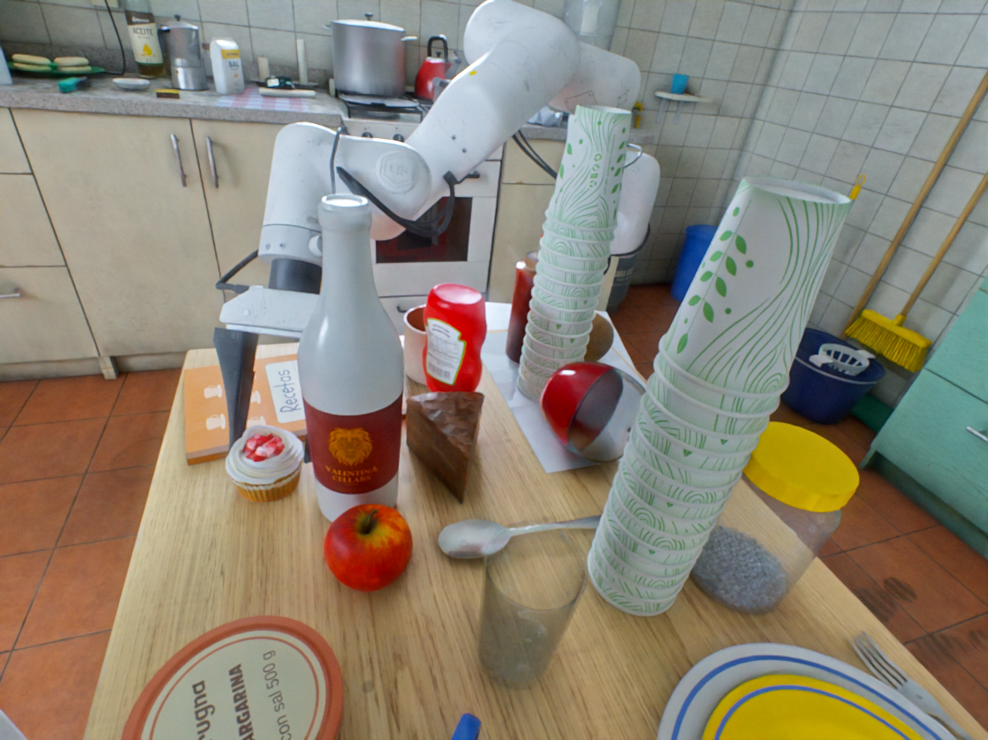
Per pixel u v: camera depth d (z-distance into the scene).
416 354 0.630
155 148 1.420
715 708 0.346
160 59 1.686
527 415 0.628
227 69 1.525
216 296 1.694
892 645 0.424
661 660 0.393
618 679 0.378
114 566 1.194
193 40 1.502
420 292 1.931
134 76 1.676
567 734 0.344
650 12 2.173
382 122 1.570
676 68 2.341
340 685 0.297
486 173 1.759
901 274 2.027
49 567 1.175
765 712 0.350
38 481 1.370
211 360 0.654
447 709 0.349
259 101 1.514
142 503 1.347
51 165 1.369
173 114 1.371
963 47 1.777
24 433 1.507
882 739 0.344
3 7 1.577
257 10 1.769
